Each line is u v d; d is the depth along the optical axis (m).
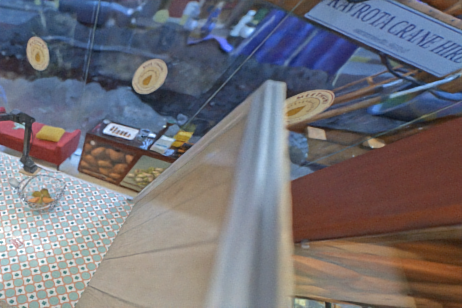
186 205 0.515
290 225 0.723
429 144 0.526
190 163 0.736
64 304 0.916
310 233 0.671
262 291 0.189
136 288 0.462
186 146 1.607
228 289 0.206
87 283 0.975
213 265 0.287
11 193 1.307
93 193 1.327
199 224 0.395
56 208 1.244
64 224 1.175
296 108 1.275
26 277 0.984
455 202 0.421
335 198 0.646
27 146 1.153
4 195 1.295
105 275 0.782
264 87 0.475
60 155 2.194
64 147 2.131
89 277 0.993
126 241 0.835
